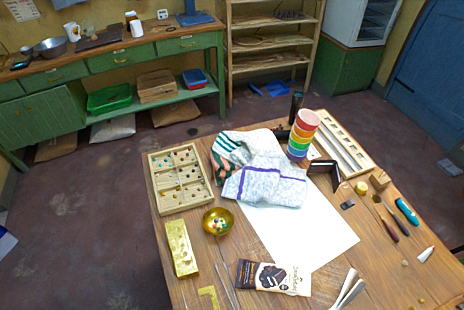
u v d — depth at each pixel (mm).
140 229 1513
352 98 2372
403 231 606
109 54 1429
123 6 1581
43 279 1279
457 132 1733
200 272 577
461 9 1498
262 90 2467
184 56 2060
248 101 2346
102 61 1445
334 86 2271
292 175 737
